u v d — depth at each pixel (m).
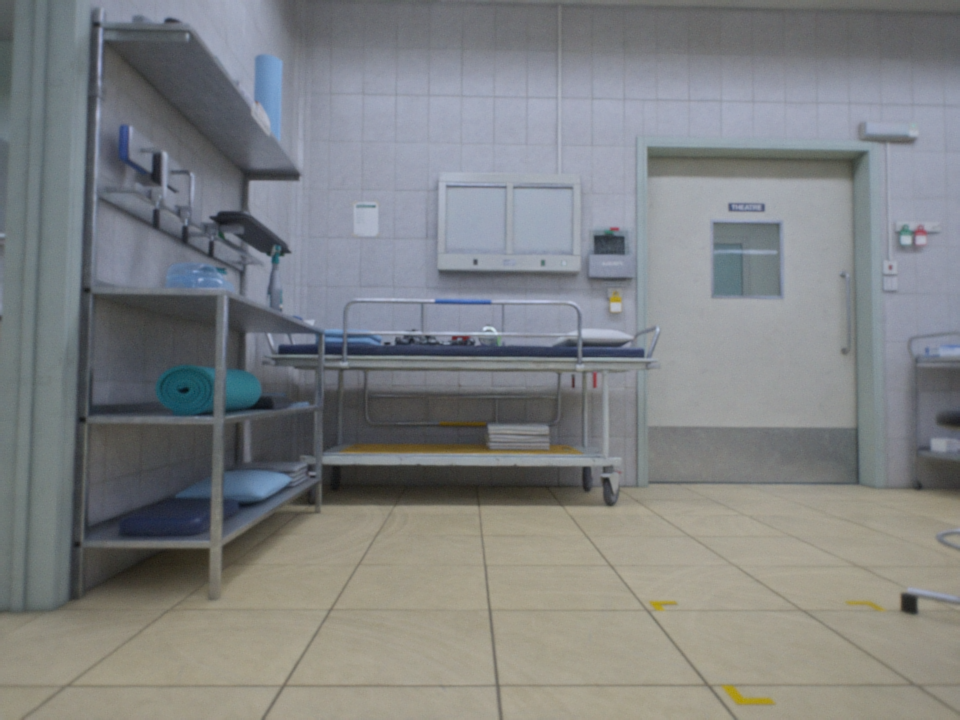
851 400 3.985
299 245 3.774
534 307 3.804
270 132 2.490
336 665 1.307
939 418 1.576
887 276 3.860
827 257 4.022
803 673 1.290
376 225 3.803
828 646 1.429
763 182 4.035
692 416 3.958
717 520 2.811
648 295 3.986
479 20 3.875
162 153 1.893
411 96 3.845
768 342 3.989
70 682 1.226
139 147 1.884
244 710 1.122
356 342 3.207
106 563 1.866
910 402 3.828
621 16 3.896
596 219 3.836
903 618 1.610
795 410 3.974
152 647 1.390
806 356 3.991
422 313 3.061
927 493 3.622
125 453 1.964
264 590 1.786
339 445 3.617
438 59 3.859
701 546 2.338
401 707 1.138
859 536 2.526
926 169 3.895
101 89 1.759
